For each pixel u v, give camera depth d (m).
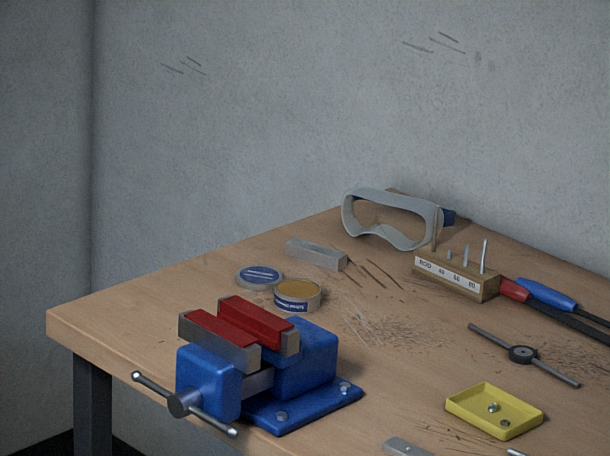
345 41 2.613
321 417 1.950
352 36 2.599
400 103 2.567
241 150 2.856
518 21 2.363
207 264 2.312
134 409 3.295
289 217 2.817
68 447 3.389
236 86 2.821
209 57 2.849
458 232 2.483
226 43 2.809
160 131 2.997
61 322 2.126
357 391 1.988
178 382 1.890
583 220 2.380
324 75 2.666
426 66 2.509
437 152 2.541
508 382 2.065
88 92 3.100
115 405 3.338
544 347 2.160
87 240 3.233
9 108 2.966
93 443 2.216
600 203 2.350
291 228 2.448
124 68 3.021
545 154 2.396
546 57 2.346
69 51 3.028
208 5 2.815
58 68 3.022
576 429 1.969
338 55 2.632
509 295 2.278
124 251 3.173
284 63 2.723
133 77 3.010
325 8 2.624
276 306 2.206
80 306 2.162
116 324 2.124
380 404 1.989
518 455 1.889
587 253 2.391
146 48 2.962
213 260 2.325
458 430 1.947
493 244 2.453
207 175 2.938
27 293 3.158
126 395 3.301
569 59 2.319
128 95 3.034
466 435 1.937
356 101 2.632
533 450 1.917
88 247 3.242
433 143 2.542
